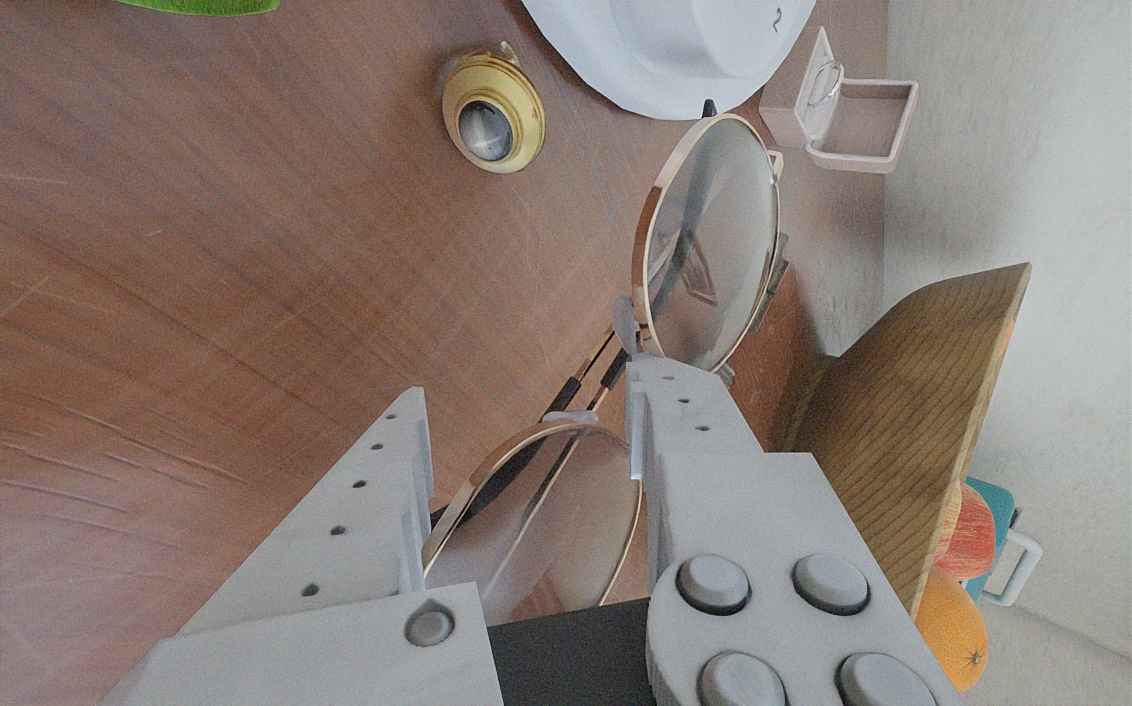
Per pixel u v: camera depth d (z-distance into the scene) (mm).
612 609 60
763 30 148
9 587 91
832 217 363
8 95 78
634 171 186
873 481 312
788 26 159
